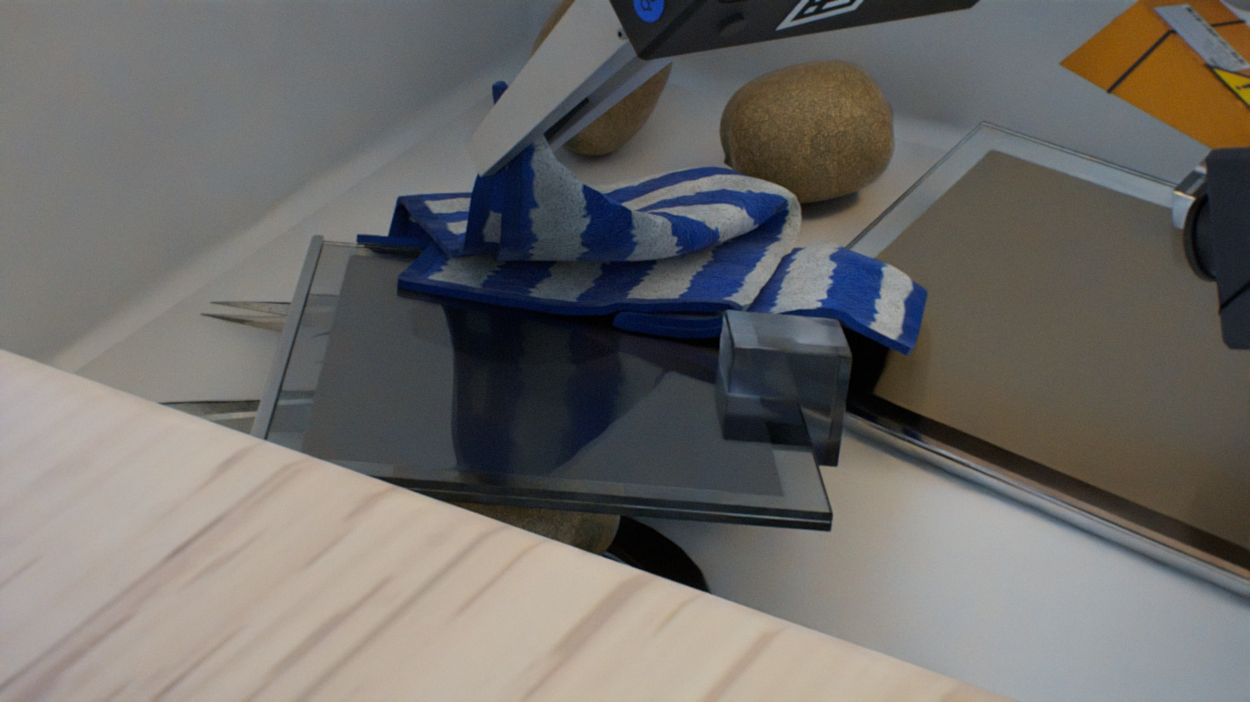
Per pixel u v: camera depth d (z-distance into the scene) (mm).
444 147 773
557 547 135
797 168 712
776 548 590
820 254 660
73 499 139
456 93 798
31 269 649
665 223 637
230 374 661
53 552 135
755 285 644
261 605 131
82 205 660
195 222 702
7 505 139
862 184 724
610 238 630
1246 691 542
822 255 659
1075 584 576
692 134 778
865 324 623
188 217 699
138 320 684
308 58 729
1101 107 738
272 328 675
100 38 650
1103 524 587
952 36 754
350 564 134
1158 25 456
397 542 135
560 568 133
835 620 566
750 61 797
